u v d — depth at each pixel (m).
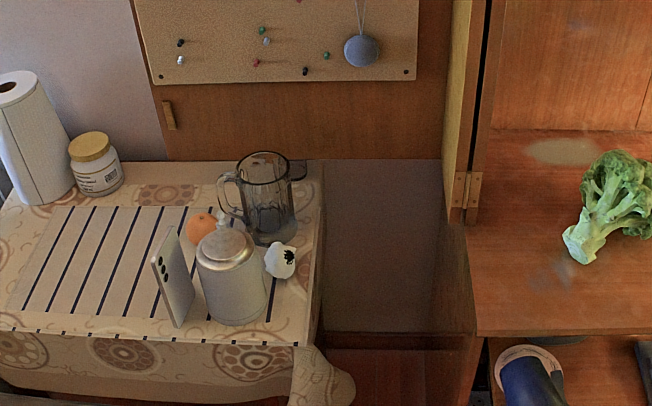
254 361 0.930
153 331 0.921
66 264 1.040
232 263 0.848
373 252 1.433
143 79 1.154
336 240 1.415
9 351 0.989
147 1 0.884
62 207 1.155
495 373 0.847
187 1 0.881
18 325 0.939
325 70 0.947
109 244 1.072
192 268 1.018
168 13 0.896
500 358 0.864
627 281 0.839
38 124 1.071
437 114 1.001
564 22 0.973
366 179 1.285
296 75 0.956
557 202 0.972
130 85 1.164
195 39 0.924
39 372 1.027
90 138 1.147
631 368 0.835
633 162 0.818
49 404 1.113
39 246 1.077
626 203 0.827
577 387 0.822
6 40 1.106
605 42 0.989
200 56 0.944
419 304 1.552
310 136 1.050
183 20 0.902
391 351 1.671
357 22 0.887
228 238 0.873
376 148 1.057
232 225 1.090
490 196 0.992
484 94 0.784
